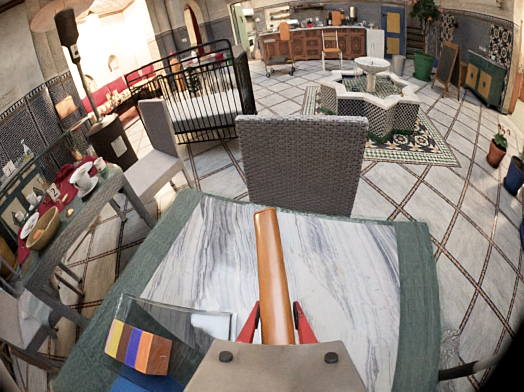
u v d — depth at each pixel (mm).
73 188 801
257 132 648
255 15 5340
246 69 2176
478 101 1552
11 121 1353
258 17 5343
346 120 497
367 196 1220
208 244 427
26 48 1394
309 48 4817
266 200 783
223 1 5432
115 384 152
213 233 451
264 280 145
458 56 1458
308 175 638
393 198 1115
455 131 1330
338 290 272
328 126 526
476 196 697
